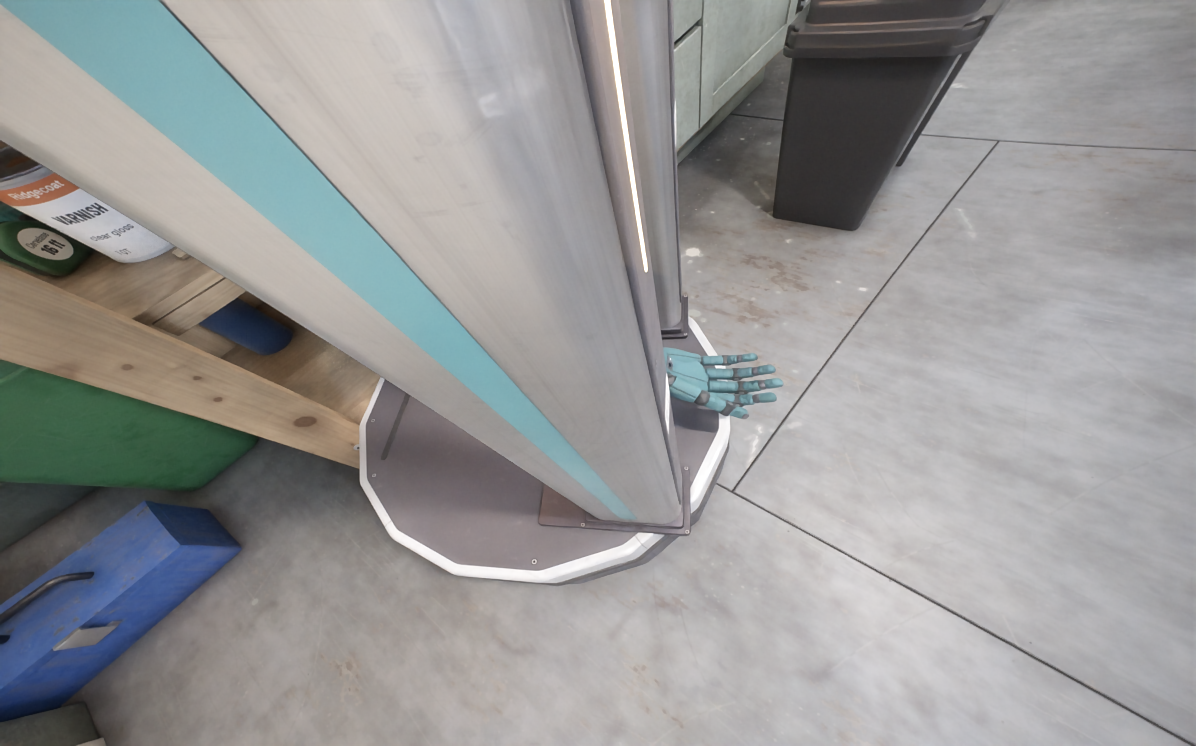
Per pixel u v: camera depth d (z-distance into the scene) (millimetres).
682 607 722
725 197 1235
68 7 65
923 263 988
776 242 1108
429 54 65
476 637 760
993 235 991
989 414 793
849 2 724
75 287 631
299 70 68
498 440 247
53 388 756
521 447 258
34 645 787
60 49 70
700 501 627
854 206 1012
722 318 1016
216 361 609
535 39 69
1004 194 1044
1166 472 708
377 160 80
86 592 819
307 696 769
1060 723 592
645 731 653
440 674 743
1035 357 832
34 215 574
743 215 1183
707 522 784
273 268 113
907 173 1141
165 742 781
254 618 858
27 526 1060
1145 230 928
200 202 95
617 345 149
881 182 940
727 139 1371
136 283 612
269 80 70
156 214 100
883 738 607
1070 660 618
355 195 88
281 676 794
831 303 979
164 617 896
